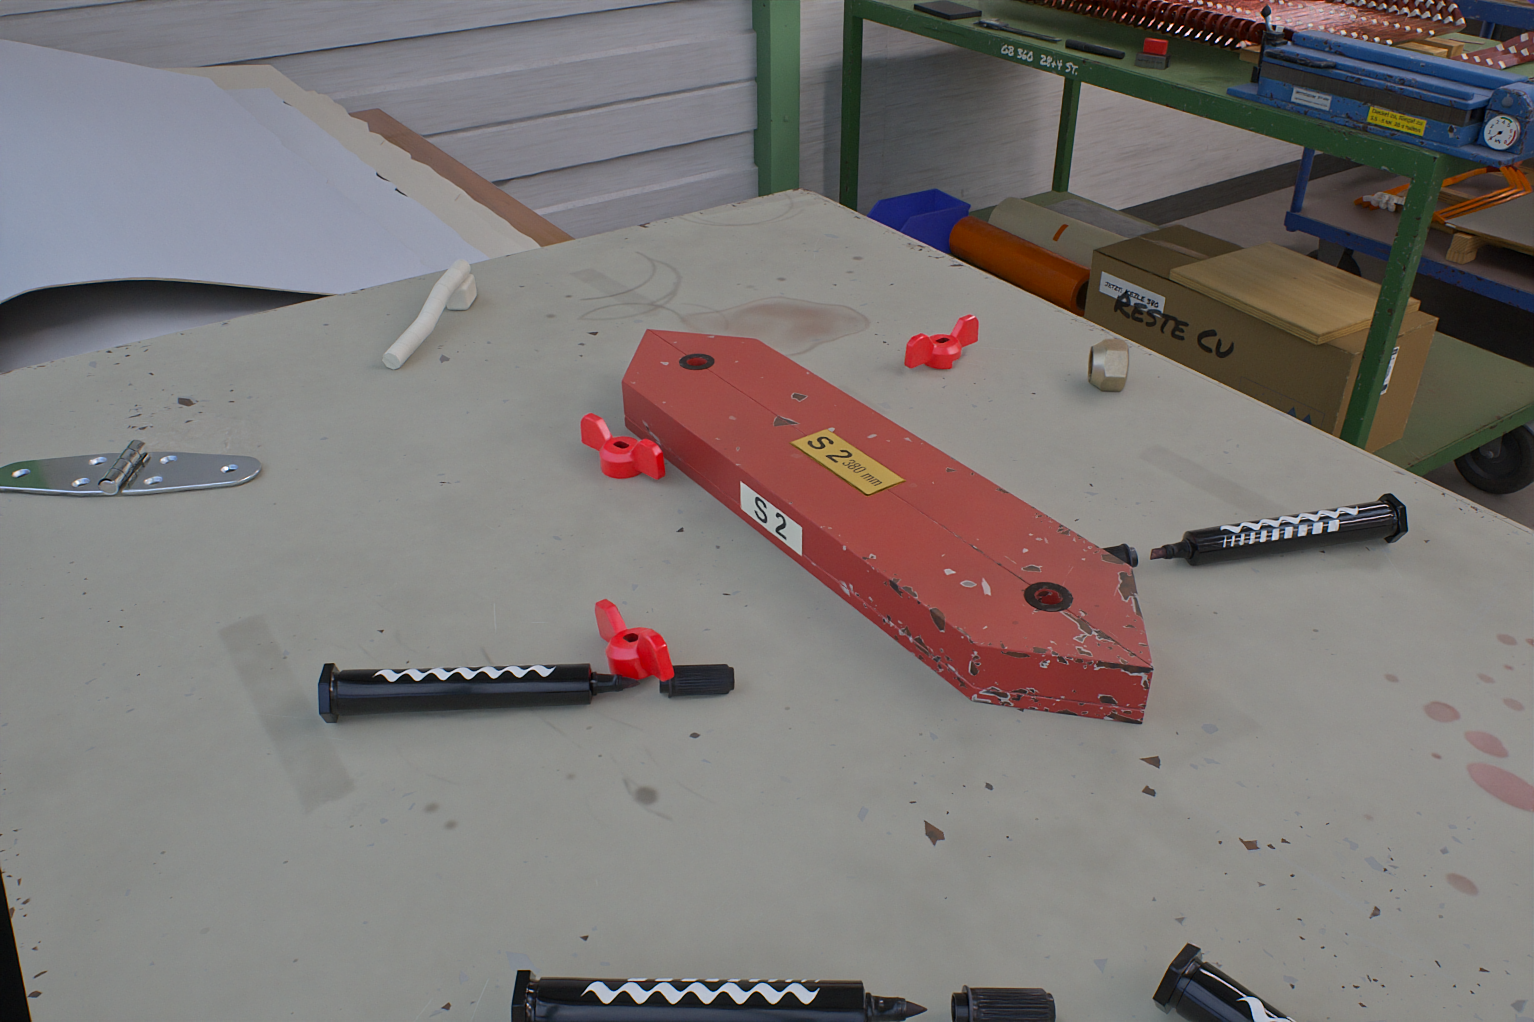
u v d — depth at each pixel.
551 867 0.436
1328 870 0.434
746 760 0.480
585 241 0.937
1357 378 2.186
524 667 0.499
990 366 0.760
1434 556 0.591
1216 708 0.503
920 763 0.478
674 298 0.848
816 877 0.432
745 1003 0.370
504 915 0.419
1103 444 0.681
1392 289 2.079
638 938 0.411
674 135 3.048
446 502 0.634
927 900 0.424
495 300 0.846
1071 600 0.514
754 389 0.672
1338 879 0.430
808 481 0.593
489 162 2.812
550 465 0.664
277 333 0.804
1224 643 0.538
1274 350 2.352
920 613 0.517
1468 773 0.472
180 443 0.685
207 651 0.536
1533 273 3.169
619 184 3.044
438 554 0.596
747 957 0.405
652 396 0.665
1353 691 0.511
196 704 0.507
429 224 1.455
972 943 0.409
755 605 0.561
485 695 0.492
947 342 0.755
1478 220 3.267
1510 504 2.798
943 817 0.455
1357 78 2.041
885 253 0.914
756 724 0.497
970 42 2.718
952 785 0.468
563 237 1.664
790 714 0.501
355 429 0.698
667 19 2.918
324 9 2.472
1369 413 2.204
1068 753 0.482
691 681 0.503
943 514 0.569
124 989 0.395
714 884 0.430
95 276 1.034
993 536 0.554
